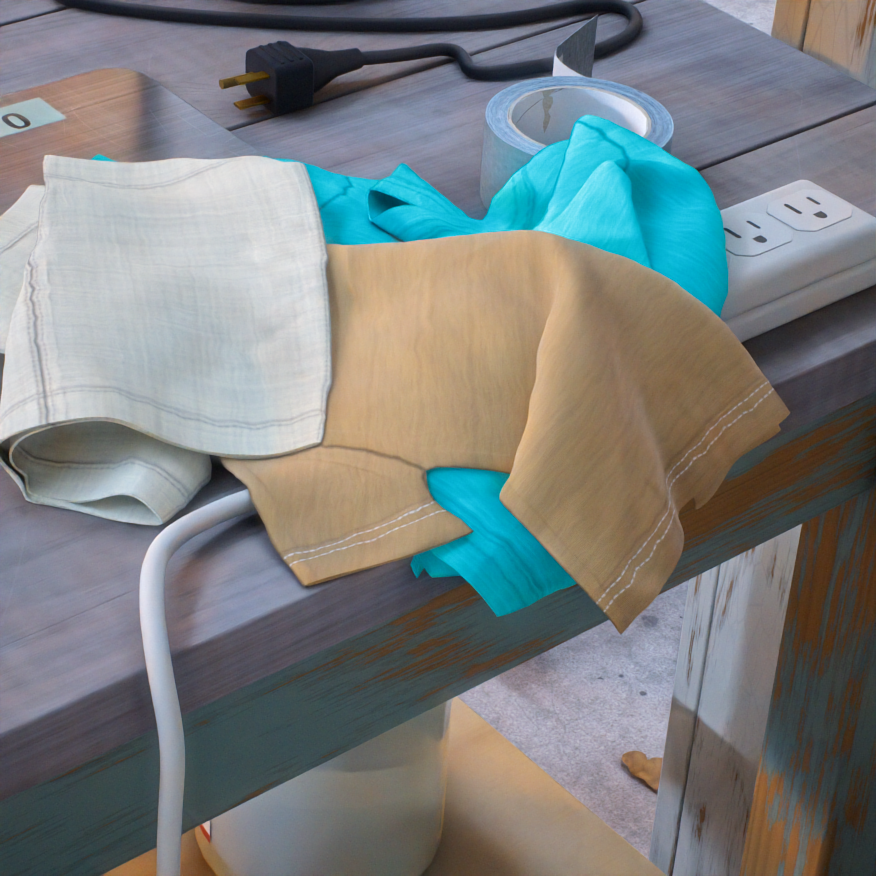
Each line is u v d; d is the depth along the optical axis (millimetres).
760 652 1570
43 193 1003
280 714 928
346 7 1223
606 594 865
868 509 1148
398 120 1125
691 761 1676
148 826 909
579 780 1914
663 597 2113
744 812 1644
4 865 866
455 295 913
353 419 884
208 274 947
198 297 934
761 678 1578
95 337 895
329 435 883
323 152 1095
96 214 966
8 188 1015
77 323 899
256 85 1127
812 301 997
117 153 1046
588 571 863
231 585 833
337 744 962
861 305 1012
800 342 985
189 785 913
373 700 963
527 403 884
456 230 997
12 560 838
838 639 1198
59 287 918
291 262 952
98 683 787
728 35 1222
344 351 920
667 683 2018
